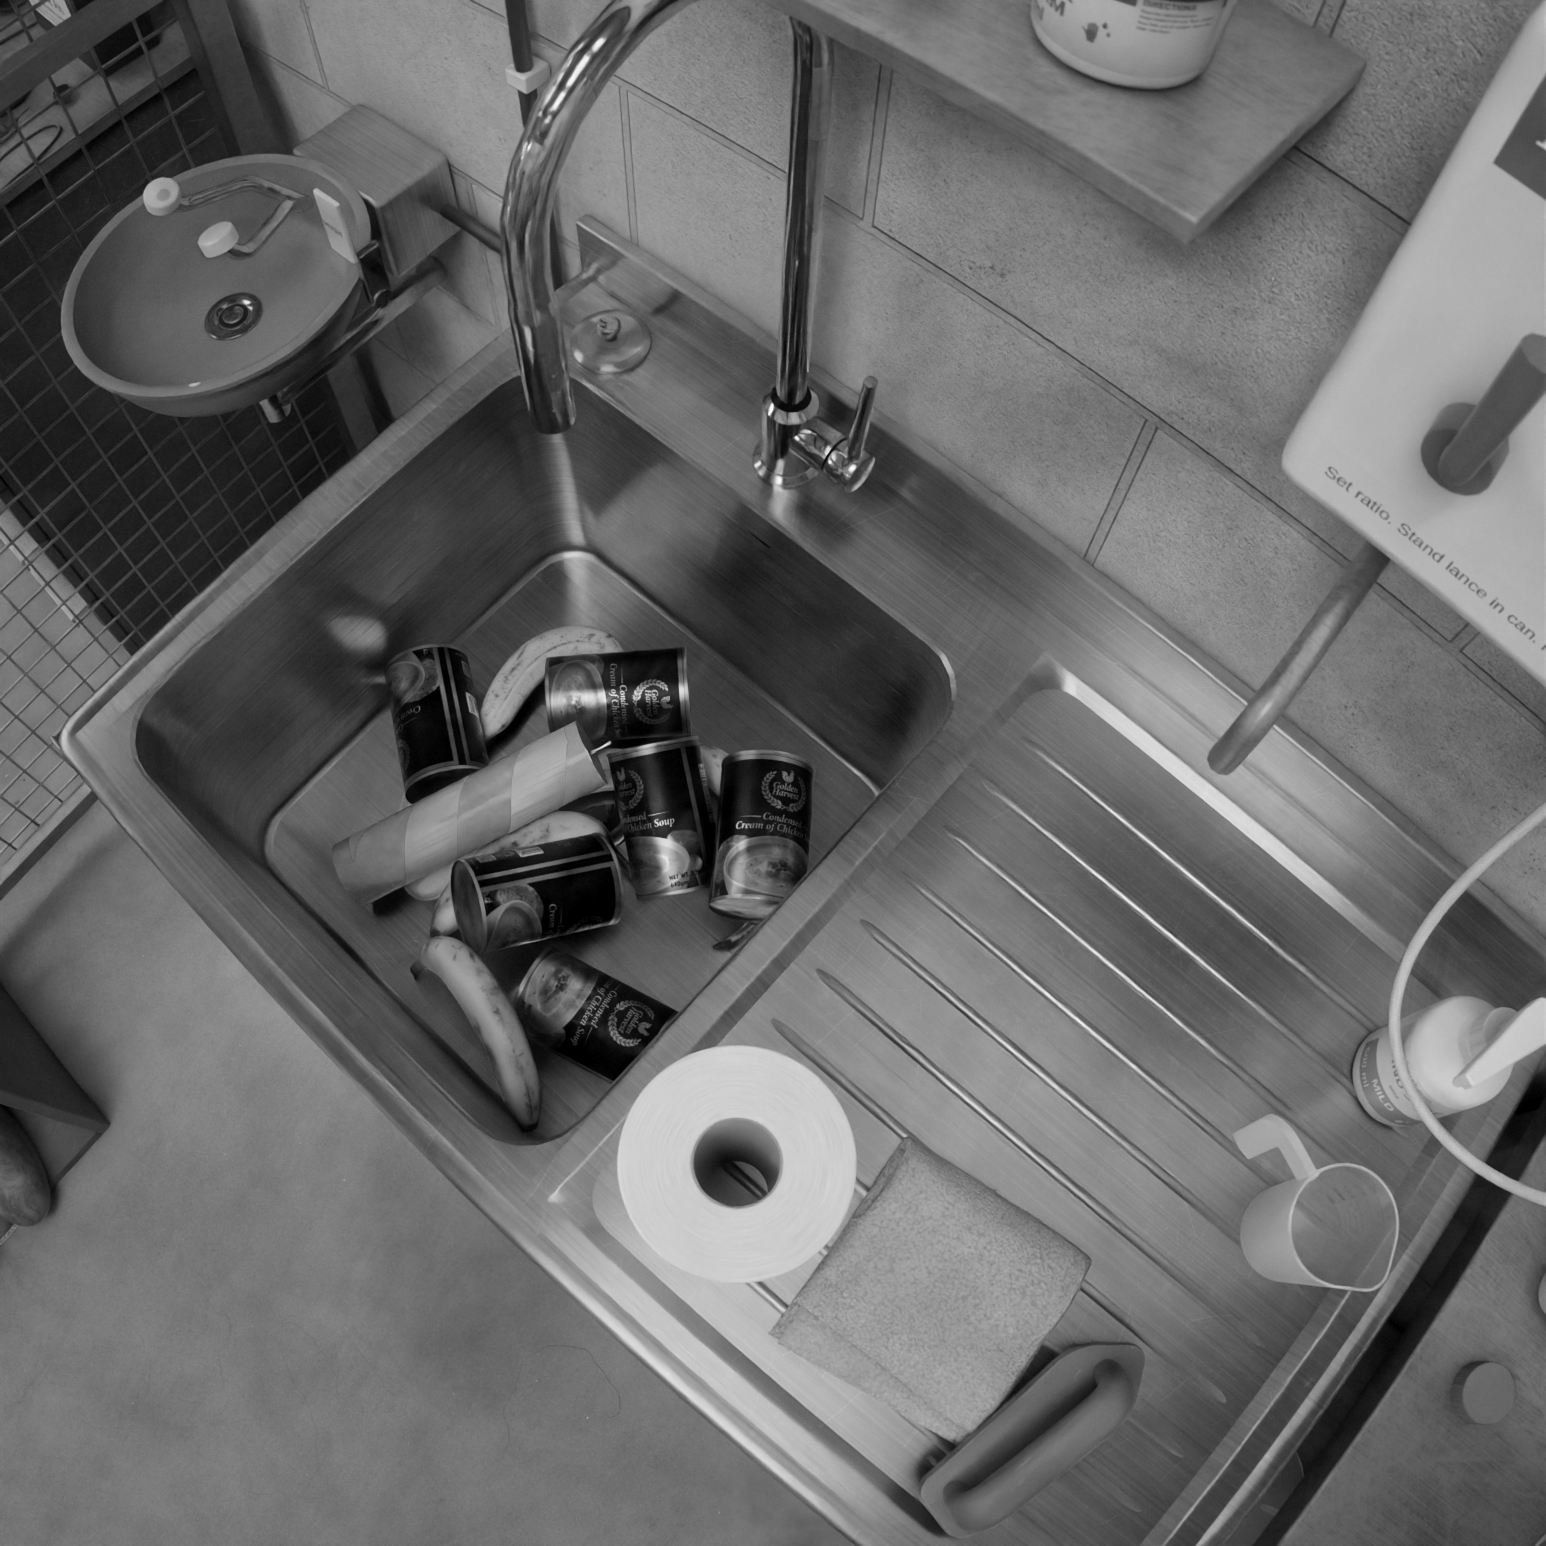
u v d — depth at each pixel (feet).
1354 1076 2.717
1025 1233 2.529
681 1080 1.968
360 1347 5.133
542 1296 5.248
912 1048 2.748
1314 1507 2.372
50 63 3.158
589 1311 2.519
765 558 3.360
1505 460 1.474
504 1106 3.501
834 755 3.908
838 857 2.887
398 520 3.388
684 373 3.363
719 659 4.013
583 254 3.416
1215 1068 2.749
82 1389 4.981
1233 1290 2.571
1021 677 3.059
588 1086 3.535
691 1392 2.462
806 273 2.571
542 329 1.987
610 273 3.397
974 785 2.979
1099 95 1.456
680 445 3.277
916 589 3.138
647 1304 2.530
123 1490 4.827
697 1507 4.937
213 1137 5.437
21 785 6.020
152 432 5.003
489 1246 5.318
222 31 3.548
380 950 3.658
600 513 3.889
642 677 3.703
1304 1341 2.518
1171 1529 2.366
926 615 3.112
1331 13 1.516
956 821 2.946
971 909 2.872
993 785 2.974
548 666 3.726
